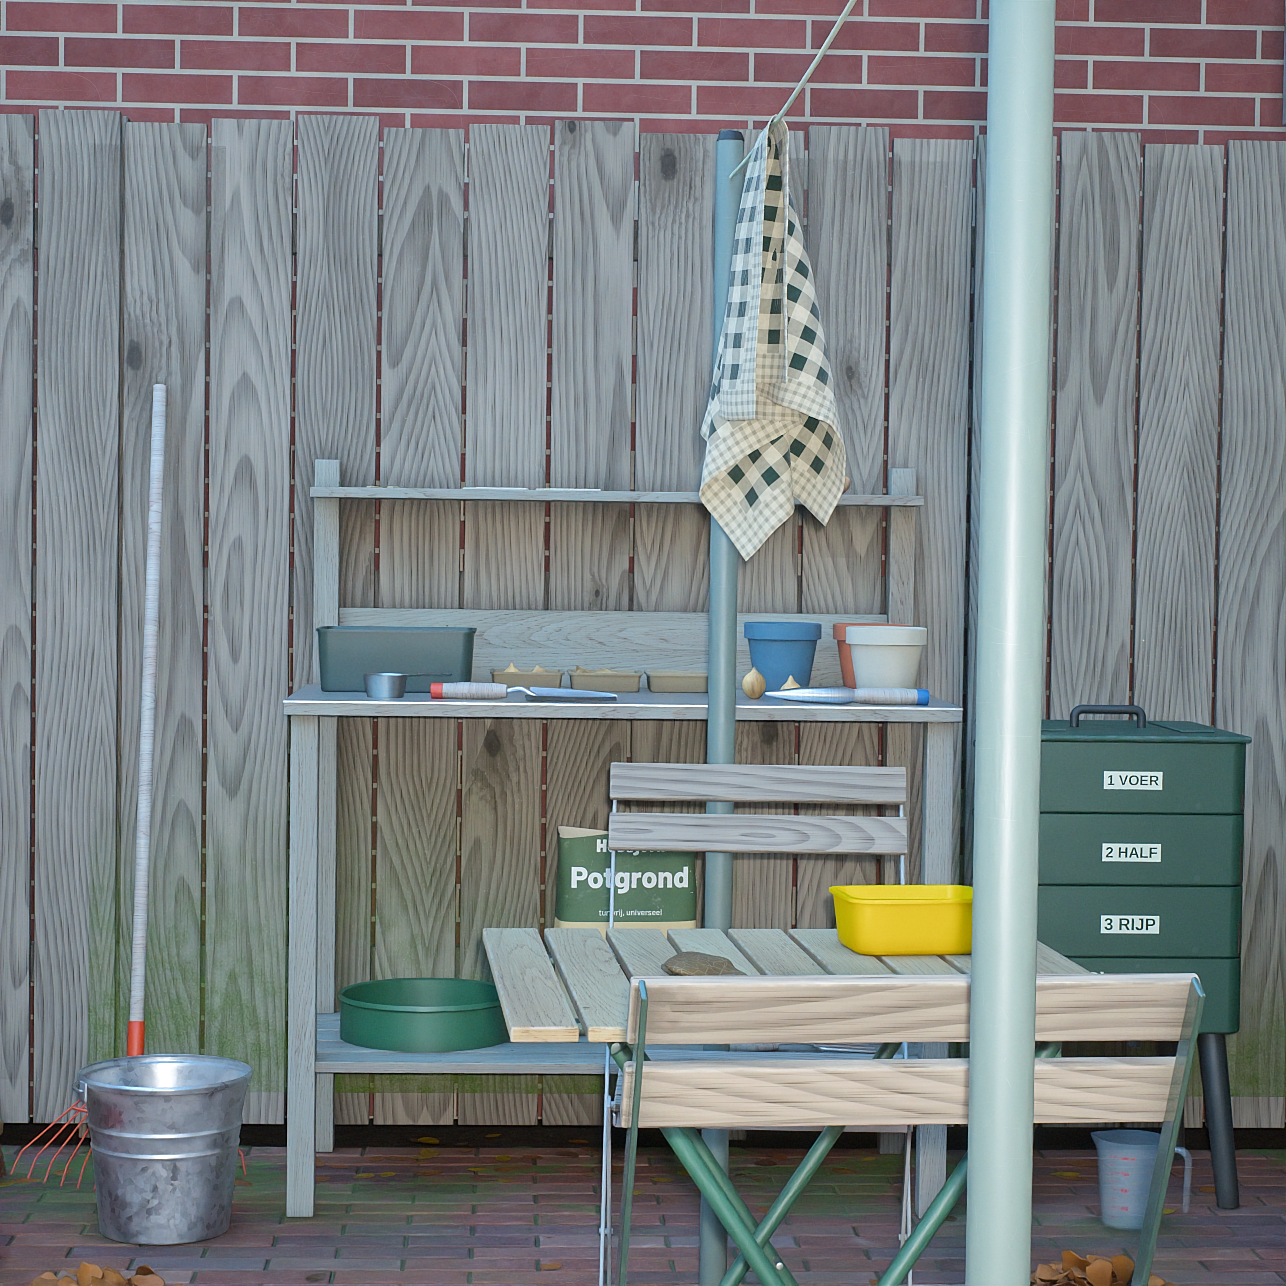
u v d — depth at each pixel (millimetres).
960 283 4929
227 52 5088
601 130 4888
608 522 4916
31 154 4842
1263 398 4963
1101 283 4941
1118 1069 1825
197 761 4898
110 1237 4254
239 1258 4156
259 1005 4921
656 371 4909
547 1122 4953
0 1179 4649
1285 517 4973
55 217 4849
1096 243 4938
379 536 4899
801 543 5175
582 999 2461
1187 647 4974
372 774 4916
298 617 4897
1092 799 4522
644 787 3481
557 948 2771
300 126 4863
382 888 4923
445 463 4898
